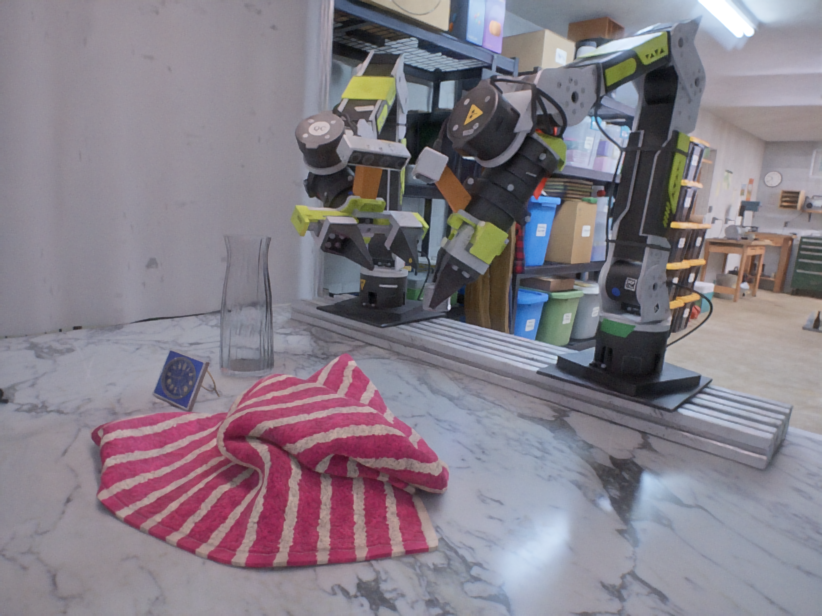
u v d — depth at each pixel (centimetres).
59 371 77.6
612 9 368.1
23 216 90.3
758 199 937.7
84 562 39.6
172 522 44.2
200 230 114.4
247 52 115.7
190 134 109.0
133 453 52.2
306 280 137.8
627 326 73.4
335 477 48.4
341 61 297.9
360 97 84.3
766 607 39.6
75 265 99.3
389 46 288.4
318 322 112.8
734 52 442.0
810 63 454.4
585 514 50.5
